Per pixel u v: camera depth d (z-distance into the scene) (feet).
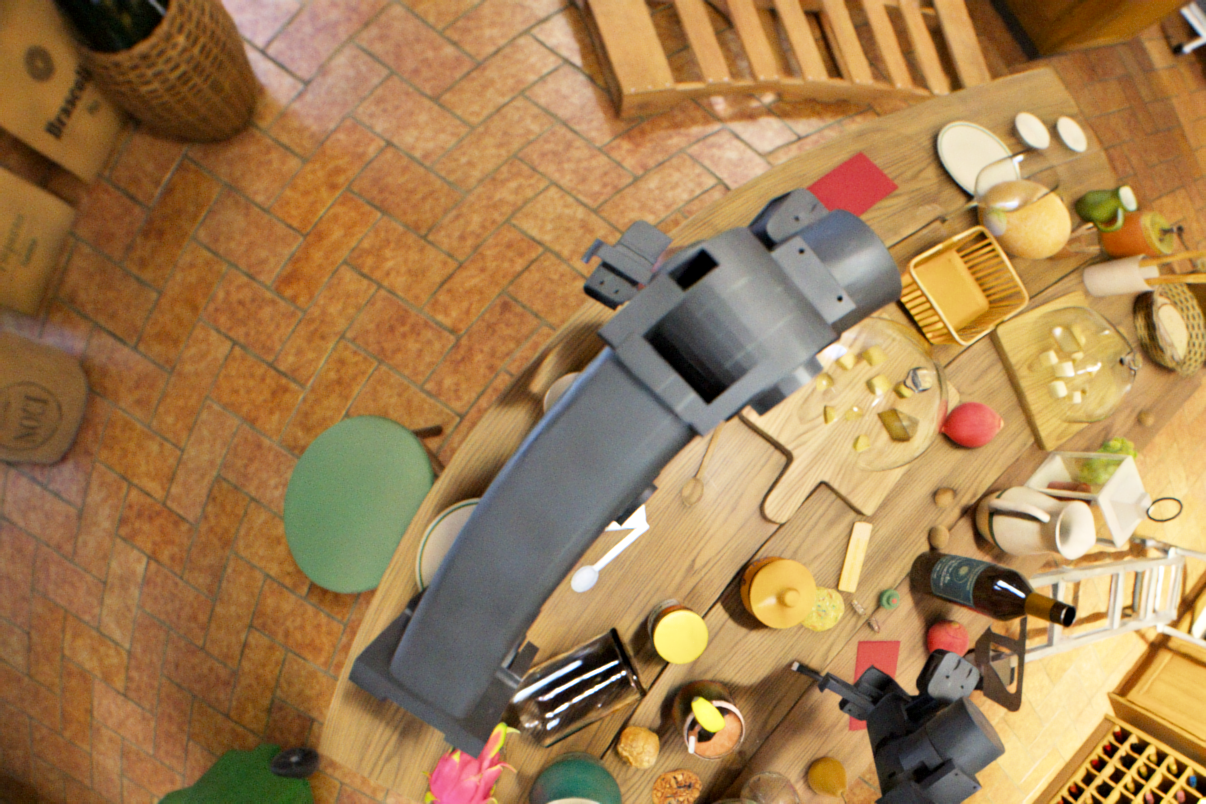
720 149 1.641
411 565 1.277
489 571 0.513
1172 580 5.893
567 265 1.943
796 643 2.278
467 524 0.462
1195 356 1.964
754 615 1.948
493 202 1.241
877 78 1.322
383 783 1.608
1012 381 1.893
